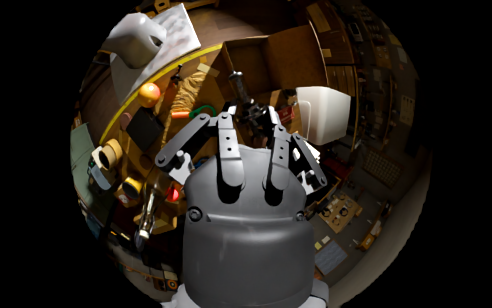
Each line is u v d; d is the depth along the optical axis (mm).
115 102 491
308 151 94
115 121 177
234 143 71
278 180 59
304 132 721
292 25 885
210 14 540
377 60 388
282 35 205
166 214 358
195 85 287
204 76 285
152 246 728
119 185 237
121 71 146
